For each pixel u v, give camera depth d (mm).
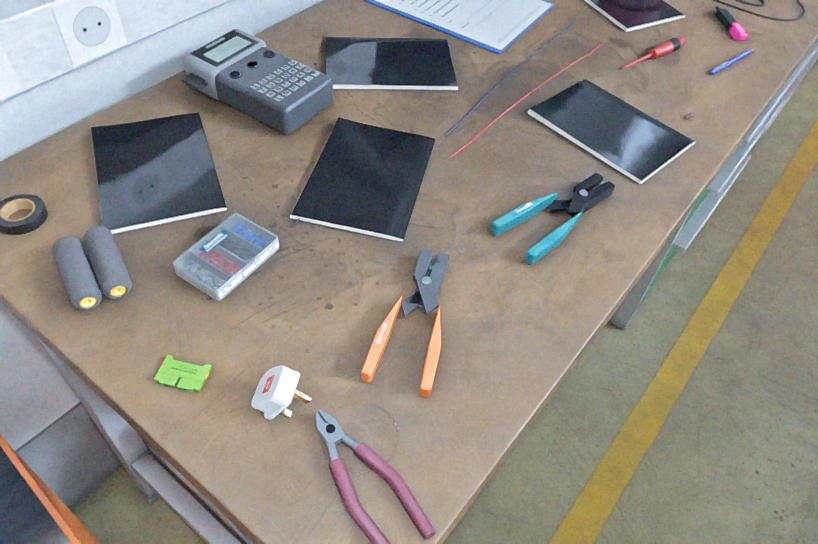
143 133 903
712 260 2077
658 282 2000
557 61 1109
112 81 972
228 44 977
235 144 911
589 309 759
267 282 754
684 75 1106
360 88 1016
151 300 726
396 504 595
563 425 1659
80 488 1435
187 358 681
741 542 1493
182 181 845
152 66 1014
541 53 1123
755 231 2177
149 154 875
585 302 765
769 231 2182
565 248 821
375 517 586
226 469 606
